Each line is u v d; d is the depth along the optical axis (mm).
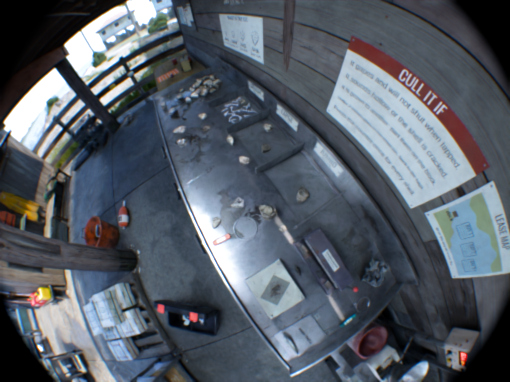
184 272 1455
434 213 327
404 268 491
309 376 901
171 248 1556
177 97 1153
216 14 740
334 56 403
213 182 832
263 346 1121
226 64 1095
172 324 1104
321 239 614
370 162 556
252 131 975
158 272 1448
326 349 458
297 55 541
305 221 677
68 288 1202
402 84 262
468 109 114
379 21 183
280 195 787
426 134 271
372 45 260
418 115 269
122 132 2393
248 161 836
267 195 790
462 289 188
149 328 1075
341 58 386
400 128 350
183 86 1256
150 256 1518
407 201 438
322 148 728
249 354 1084
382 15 161
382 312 853
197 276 1439
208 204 786
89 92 1479
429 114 233
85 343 814
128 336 878
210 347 1117
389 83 298
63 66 738
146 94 2527
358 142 558
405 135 344
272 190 799
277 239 707
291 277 637
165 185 1858
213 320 1154
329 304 570
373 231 644
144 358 965
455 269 239
